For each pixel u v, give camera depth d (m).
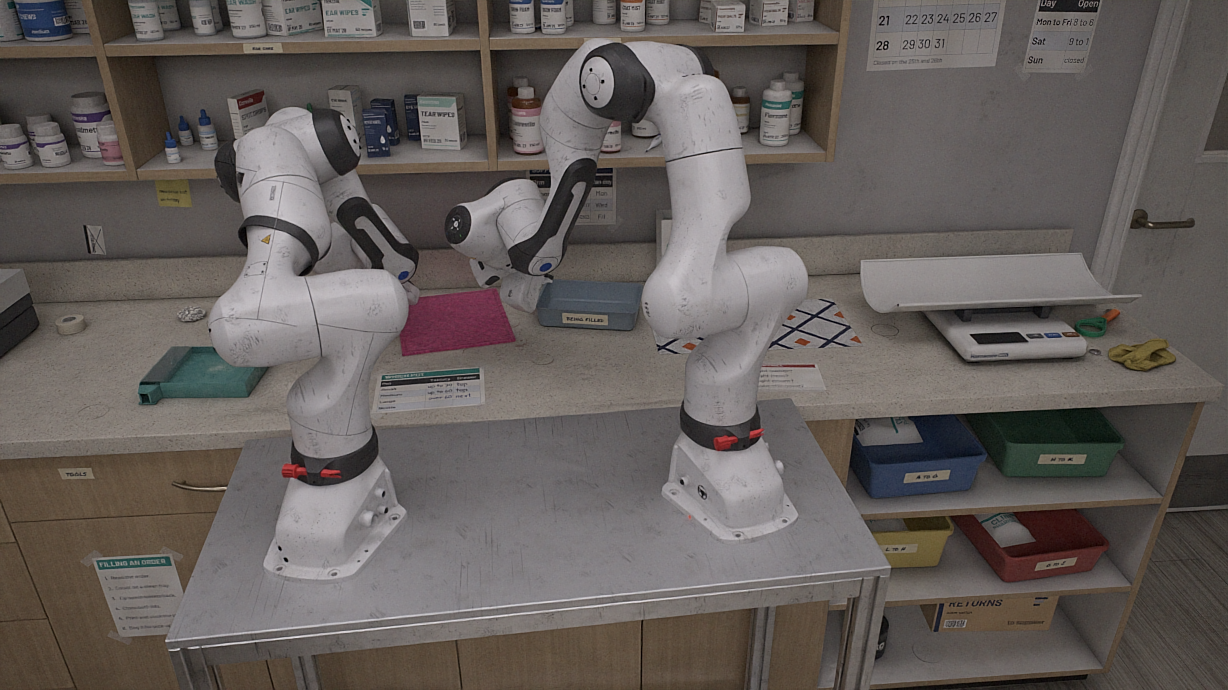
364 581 1.232
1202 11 2.102
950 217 2.211
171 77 1.902
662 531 1.324
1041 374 1.789
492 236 1.577
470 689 1.982
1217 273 2.437
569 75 1.346
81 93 1.837
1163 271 2.420
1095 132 2.139
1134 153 2.154
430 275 2.143
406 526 1.336
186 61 1.890
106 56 1.678
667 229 2.023
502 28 1.825
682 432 1.377
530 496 1.399
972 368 1.811
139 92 1.809
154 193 2.021
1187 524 2.789
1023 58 2.042
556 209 1.456
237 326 1.128
